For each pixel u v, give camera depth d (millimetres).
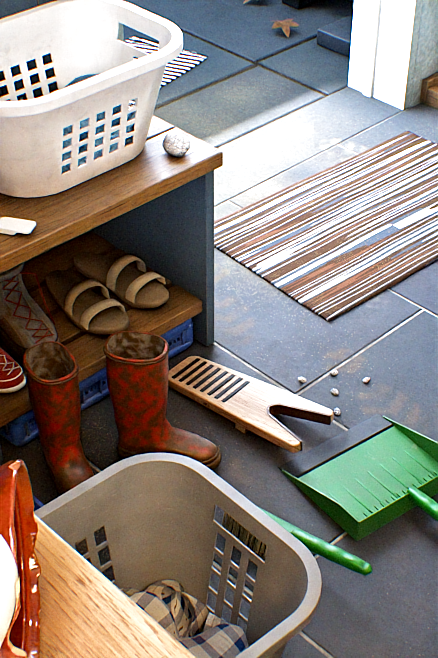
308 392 2241
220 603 1756
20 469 681
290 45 3484
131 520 1747
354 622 1815
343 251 2611
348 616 1824
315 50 3451
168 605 1773
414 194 2806
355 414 2193
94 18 2068
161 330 2228
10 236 1836
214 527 1705
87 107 1852
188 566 1785
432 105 3170
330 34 3427
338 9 3697
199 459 2044
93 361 2129
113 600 721
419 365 2309
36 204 1911
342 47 3413
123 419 2011
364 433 2144
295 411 2141
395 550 1931
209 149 2062
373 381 2269
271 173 2887
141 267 2320
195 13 3658
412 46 3050
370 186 2833
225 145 2995
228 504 1661
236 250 2608
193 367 2260
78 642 696
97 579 734
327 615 1825
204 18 3628
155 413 1992
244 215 2723
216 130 3059
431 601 1849
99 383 2181
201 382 2216
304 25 3596
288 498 2021
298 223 2699
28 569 716
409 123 3101
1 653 608
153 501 1744
